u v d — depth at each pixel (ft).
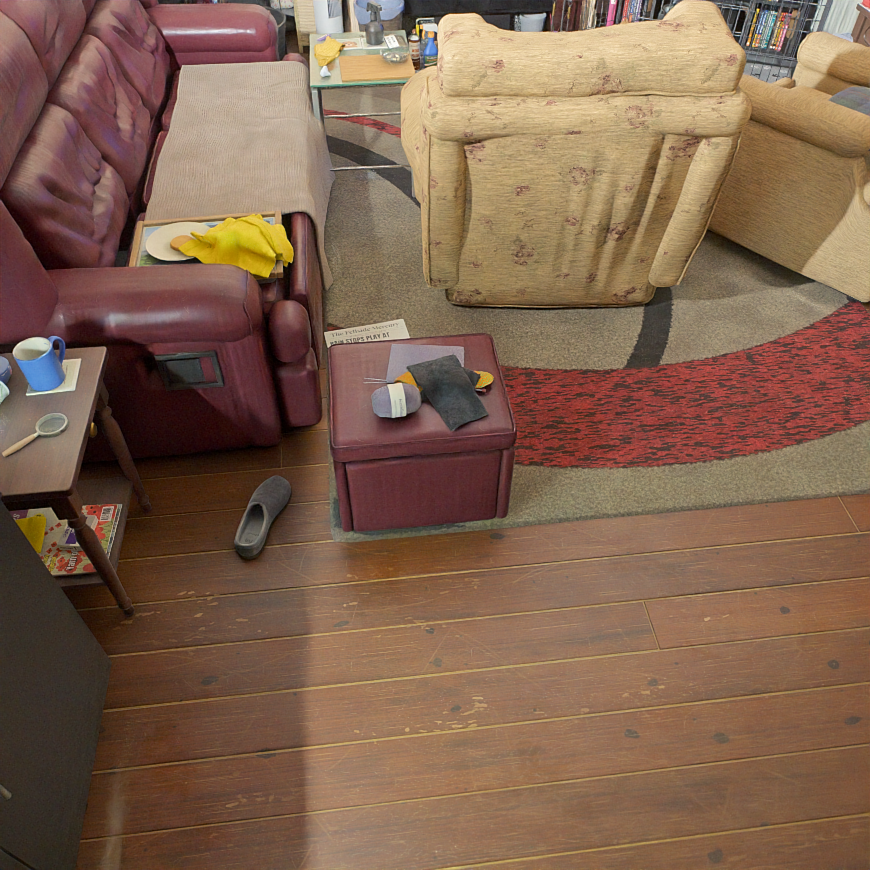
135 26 9.415
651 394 8.259
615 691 6.039
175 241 7.283
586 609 6.529
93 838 5.316
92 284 6.207
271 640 6.323
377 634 6.363
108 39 8.663
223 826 5.365
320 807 5.452
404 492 6.493
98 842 5.293
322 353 8.713
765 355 8.692
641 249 8.359
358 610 6.511
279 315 6.908
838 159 8.331
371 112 12.735
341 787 5.544
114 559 6.263
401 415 6.070
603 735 5.806
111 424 6.307
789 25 14.315
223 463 7.608
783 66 13.960
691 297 9.406
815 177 8.603
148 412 6.970
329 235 10.283
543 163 7.267
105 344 6.332
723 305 9.302
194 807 5.449
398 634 6.364
